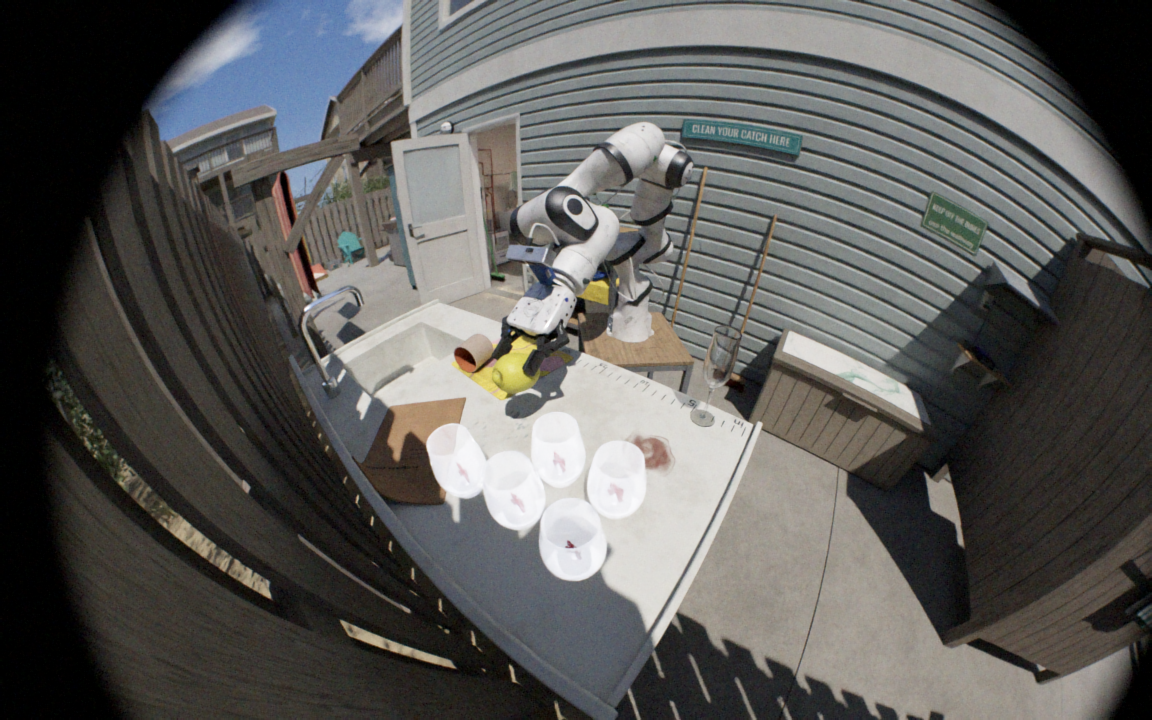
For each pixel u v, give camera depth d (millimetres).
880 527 1483
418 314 1058
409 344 1010
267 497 320
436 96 2029
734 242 1878
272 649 119
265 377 834
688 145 1584
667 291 2427
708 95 1278
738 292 2090
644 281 988
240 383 439
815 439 1821
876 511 1567
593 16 1081
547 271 482
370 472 509
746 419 2111
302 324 532
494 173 3831
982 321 1093
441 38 1472
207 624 72
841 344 1846
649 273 2405
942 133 658
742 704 908
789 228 1610
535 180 2334
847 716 796
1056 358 637
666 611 385
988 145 501
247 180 484
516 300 3426
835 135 1069
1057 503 527
